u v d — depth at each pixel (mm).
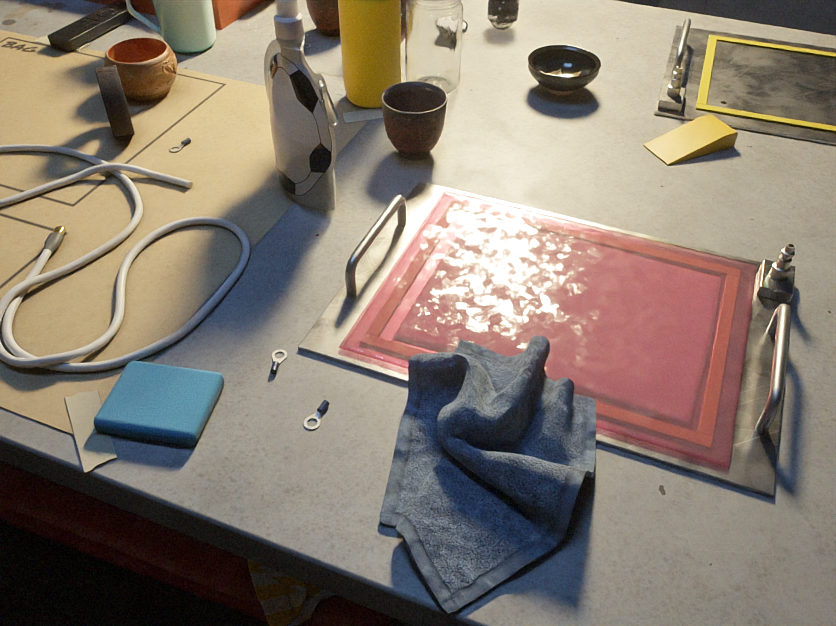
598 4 1234
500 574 522
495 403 576
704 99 999
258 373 657
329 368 662
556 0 1244
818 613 511
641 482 583
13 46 1098
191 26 1058
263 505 564
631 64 1083
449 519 542
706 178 880
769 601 517
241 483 578
